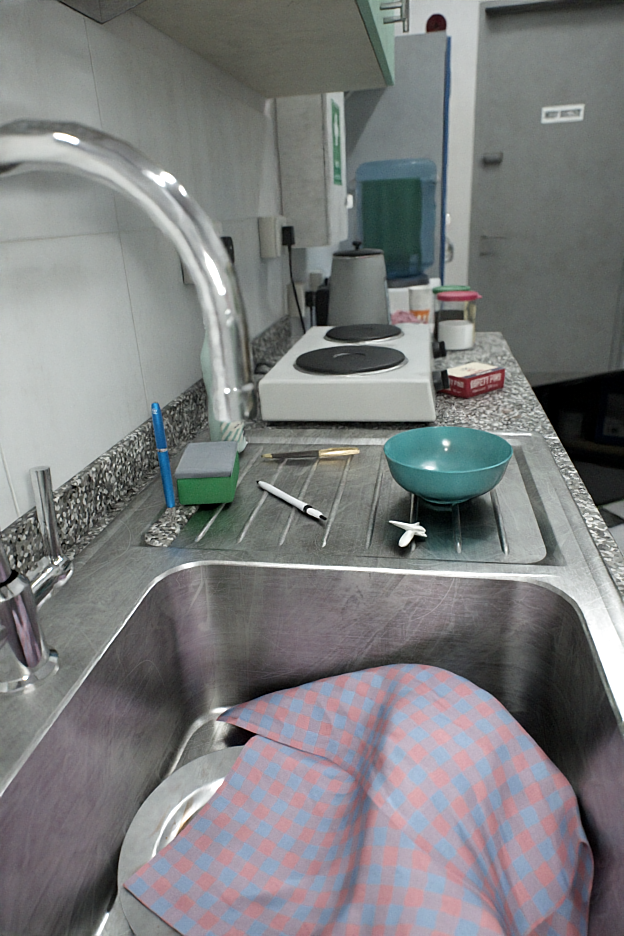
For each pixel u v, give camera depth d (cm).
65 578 49.4
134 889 46.3
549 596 53.2
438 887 38.6
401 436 75.0
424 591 56.6
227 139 115.8
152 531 66.6
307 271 198.9
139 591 55.5
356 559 58.6
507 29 307.5
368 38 98.4
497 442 72.1
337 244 262.8
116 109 74.8
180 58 95.4
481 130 323.8
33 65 59.1
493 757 46.9
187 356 98.5
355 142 248.3
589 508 66.0
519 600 55.0
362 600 58.0
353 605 58.4
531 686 56.5
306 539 64.0
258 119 136.2
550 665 54.2
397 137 245.0
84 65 67.7
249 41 96.0
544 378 370.4
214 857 49.5
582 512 65.3
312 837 50.2
